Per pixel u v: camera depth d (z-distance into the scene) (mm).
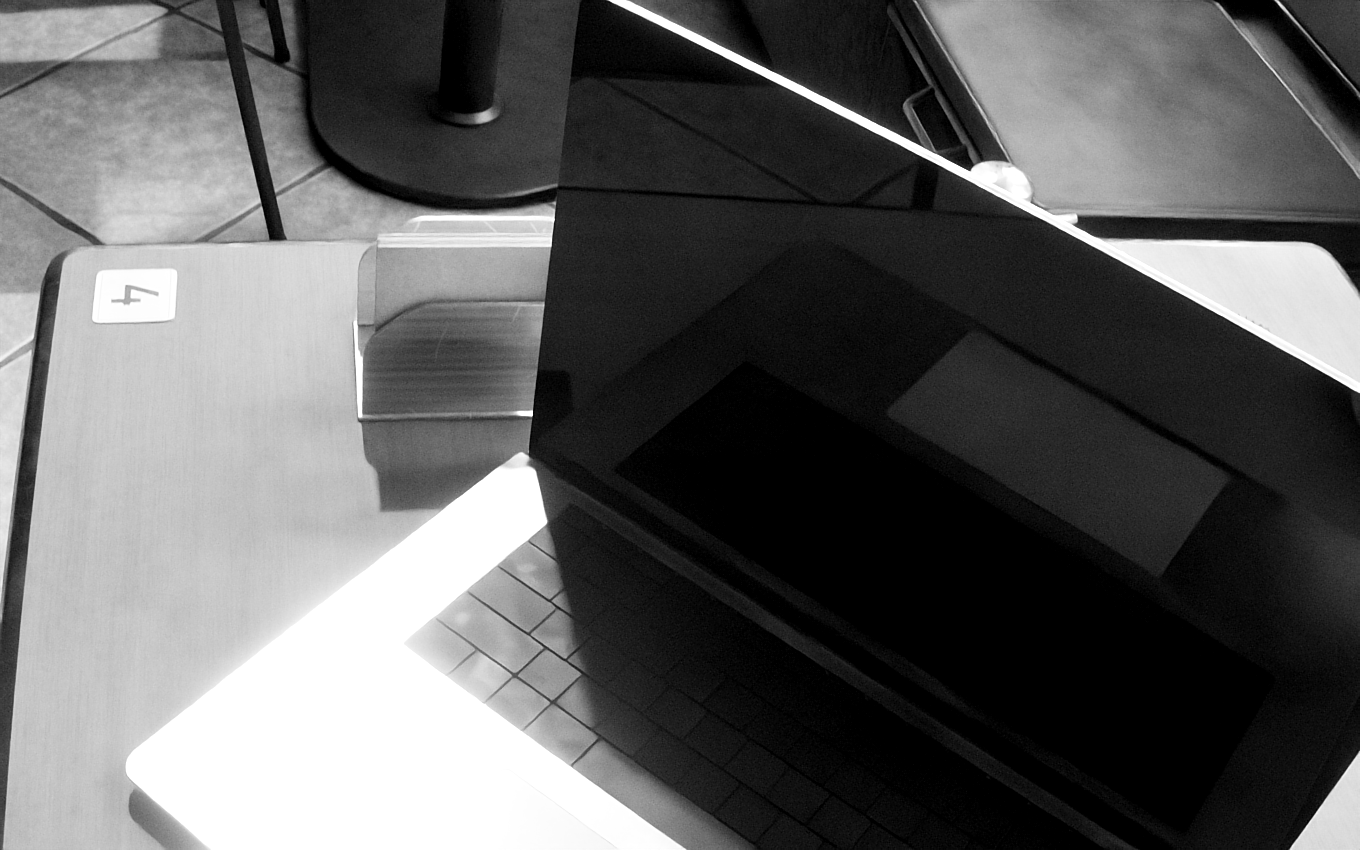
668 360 642
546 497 704
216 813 570
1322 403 475
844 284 568
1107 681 586
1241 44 1781
